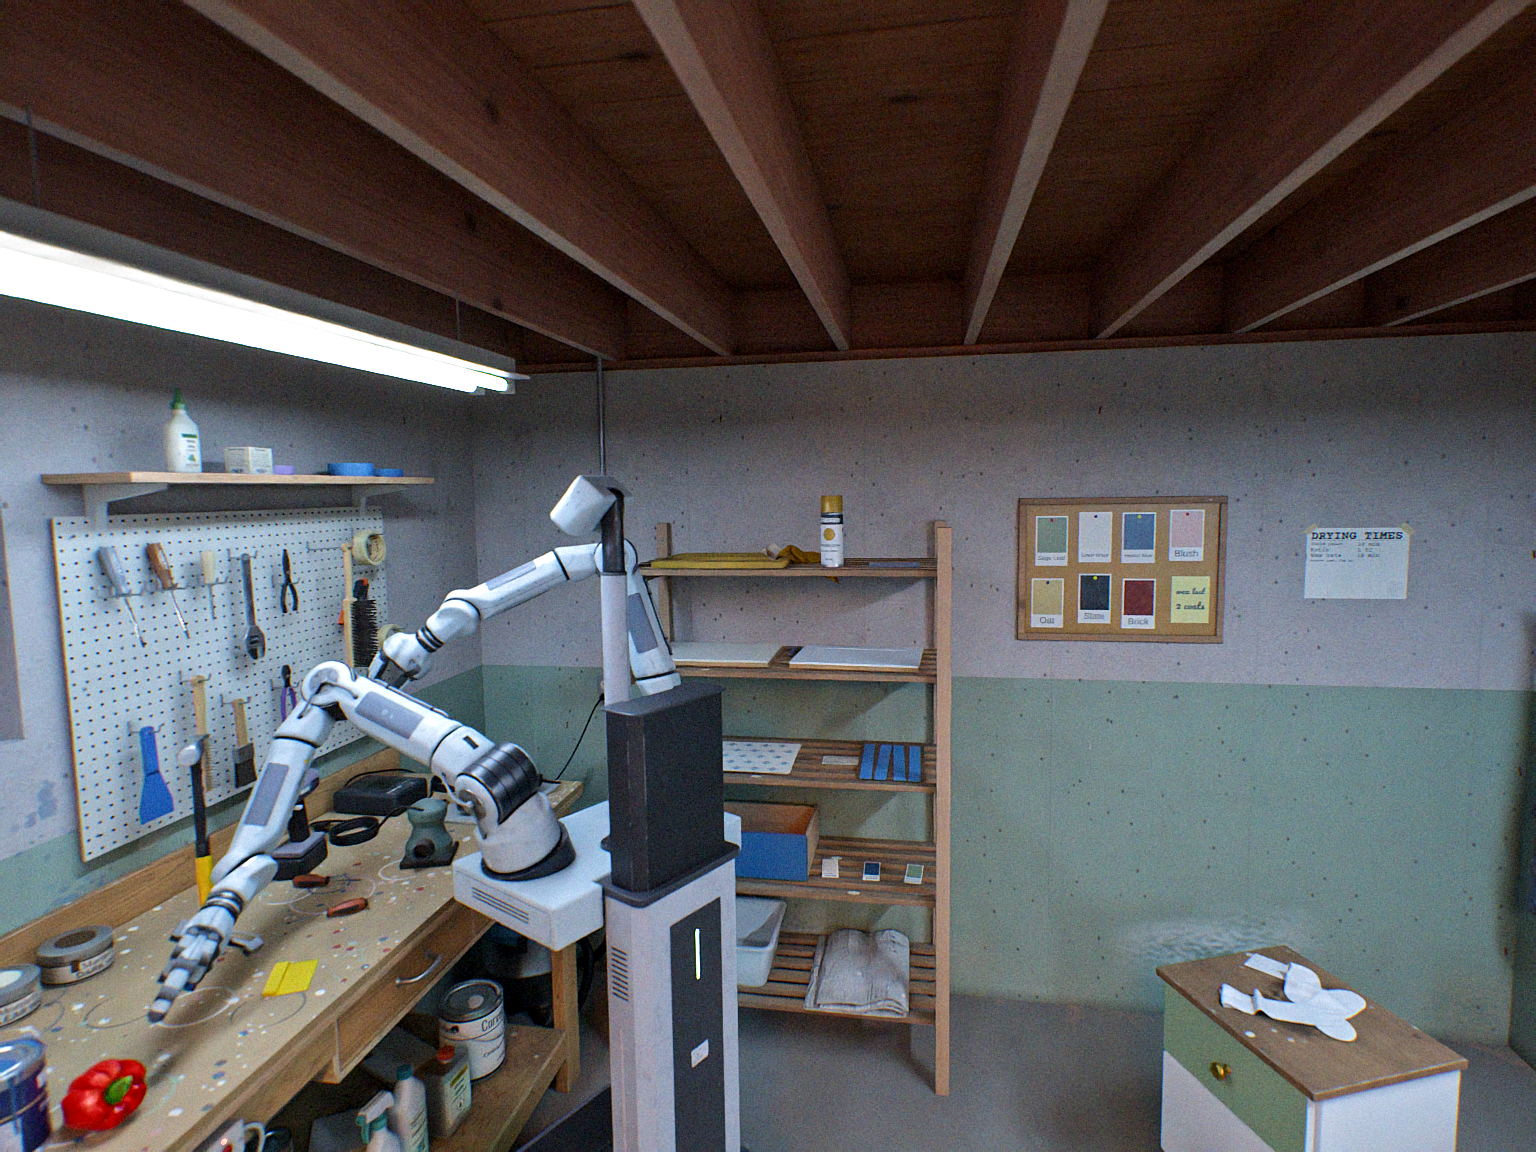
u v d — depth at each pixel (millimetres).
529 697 3074
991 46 1322
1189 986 1842
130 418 1713
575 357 3076
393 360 1567
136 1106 1145
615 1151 1574
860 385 2753
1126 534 2638
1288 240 2190
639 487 2923
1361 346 2479
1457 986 2597
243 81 1306
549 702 3062
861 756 2633
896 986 2515
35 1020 1372
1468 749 2529
